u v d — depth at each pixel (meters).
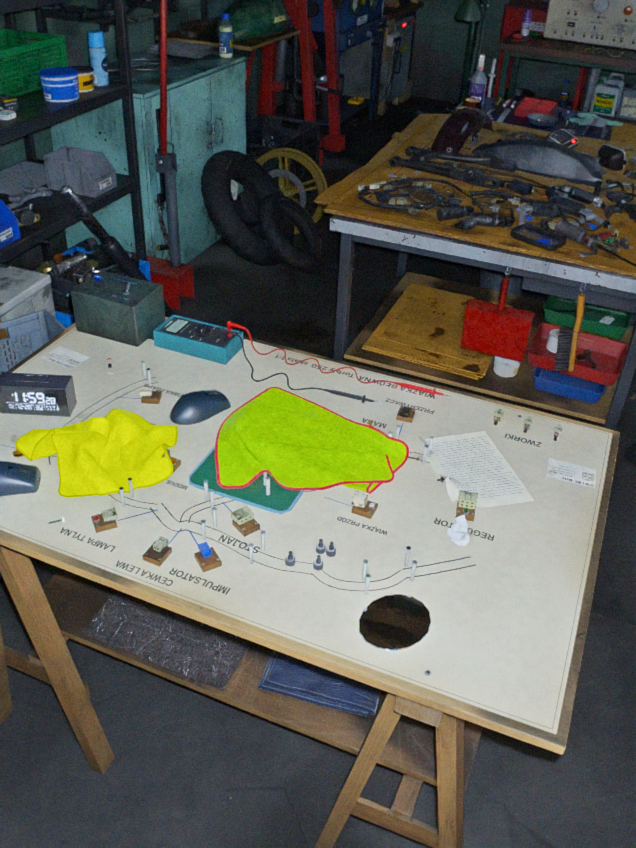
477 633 1.138
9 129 2.480
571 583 1.225
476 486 1.407
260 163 4.160
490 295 3.410
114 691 1.940
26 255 3.733
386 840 1.666
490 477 1.429
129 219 3.563
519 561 1.260
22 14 3.281
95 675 1.975
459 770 1.241
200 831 1.665
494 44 6.515
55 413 1.518
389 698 1.172
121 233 3.626
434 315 3.186
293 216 4.067
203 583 1.195
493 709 1.035
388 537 1.293
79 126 3.392
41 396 1.494
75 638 1.710
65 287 3.031
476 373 2.853
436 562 1.251
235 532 1.288
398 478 1.417
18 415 1.523
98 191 3.036
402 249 2.633
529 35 5.037
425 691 1.055
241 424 1.511
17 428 1.489
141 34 4.087
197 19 4.537
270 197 3.851
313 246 3.957
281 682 1.623
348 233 2.634
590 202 2.783
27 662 1.702
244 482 1.375
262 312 3.570
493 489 1.401
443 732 1.167
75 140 3.441
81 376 1.643
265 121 4.815
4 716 1.851
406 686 1.061
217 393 1.562
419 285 3.413
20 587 1.439
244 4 4.104
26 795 1.709
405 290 3.367
